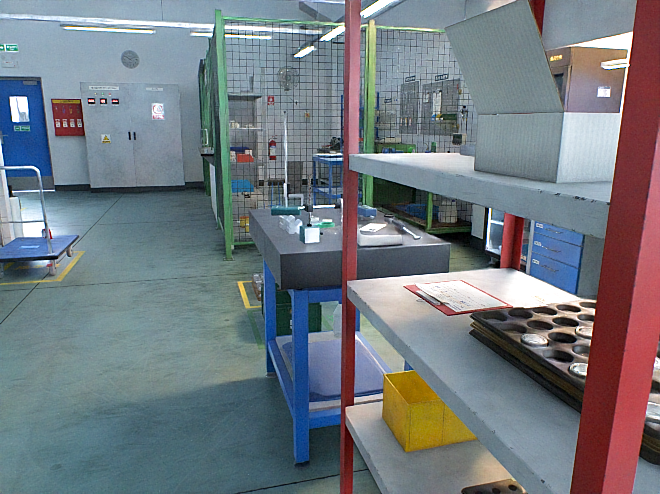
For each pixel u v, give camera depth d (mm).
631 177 417
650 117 396
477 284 1250
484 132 731
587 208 470
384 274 1690
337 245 1694
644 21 396
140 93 9187
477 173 716
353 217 1243
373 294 1172
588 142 592
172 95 9341
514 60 603
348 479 1420
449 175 719
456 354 865
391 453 1165
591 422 476
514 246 1384
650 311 432
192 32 7154
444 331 962
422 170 802
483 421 670
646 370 448
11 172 9420
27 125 9316
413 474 1095
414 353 874
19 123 9274
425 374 835
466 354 865
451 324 997
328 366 2167
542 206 531
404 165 870
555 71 3605
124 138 9286
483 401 717
